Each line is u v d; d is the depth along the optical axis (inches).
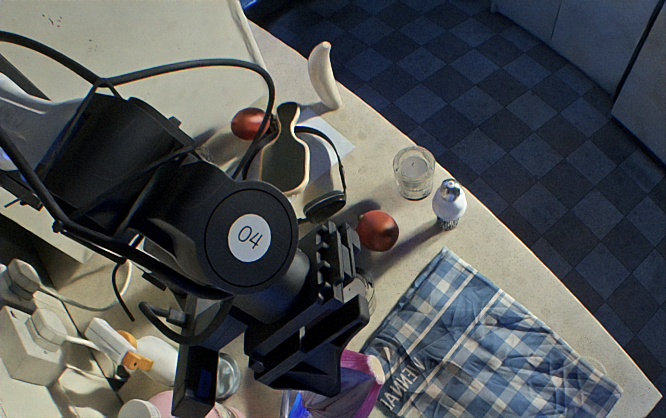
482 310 28.37
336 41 71.51
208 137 29.87
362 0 72.64
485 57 69.87
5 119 10.50
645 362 63.37
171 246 10.12
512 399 27.77
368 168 29.97
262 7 70.30
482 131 68.14
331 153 30.21
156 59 21.33
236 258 9.49
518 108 68.43
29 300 21.62
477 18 71.07
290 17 72.87
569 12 57.90
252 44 25.50
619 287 64.65
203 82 25.41
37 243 30.88
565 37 63.11
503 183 67.02
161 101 24.18
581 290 64.83
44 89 17.73
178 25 20.47
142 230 9.56
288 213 9.89
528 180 66.94
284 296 13.27
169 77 23.11
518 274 28.77
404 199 29.61
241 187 9.05
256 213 9.44
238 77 27.19
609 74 62.70
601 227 65.72
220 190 8.80
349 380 17.09
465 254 29.04
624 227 65.59
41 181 8.95
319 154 30.24
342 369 16.74
